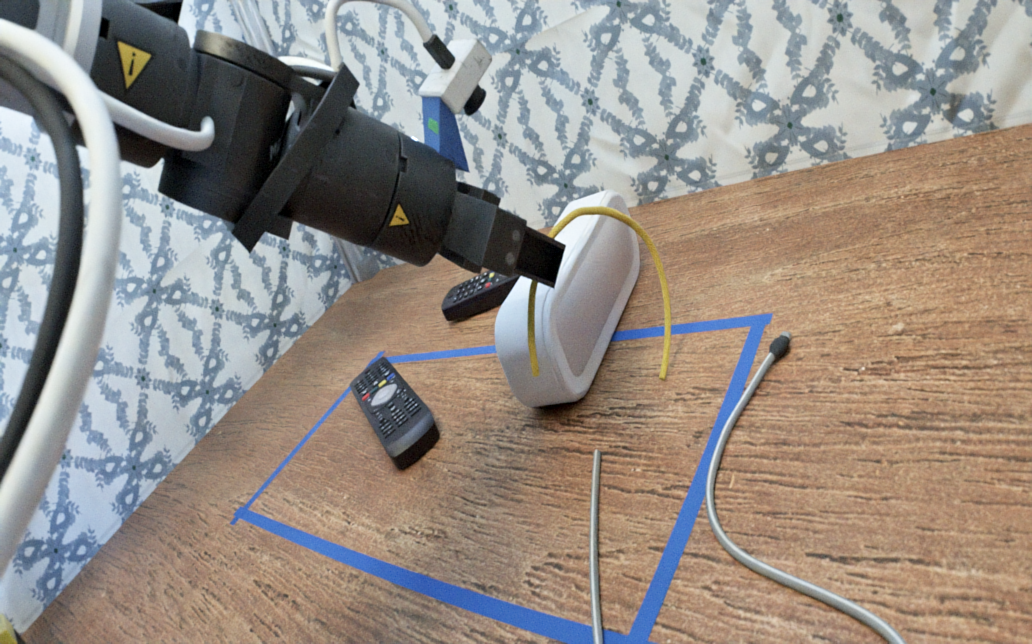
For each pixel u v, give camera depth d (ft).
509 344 1.645
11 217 2.405
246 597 1.744
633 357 1.745
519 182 2.870
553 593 1.236
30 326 2.456
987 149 1.595
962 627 0.759
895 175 1.757
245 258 3.320
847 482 1.069
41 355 0.325
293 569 1.746
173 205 3.018
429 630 1.316
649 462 1.393
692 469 1.308
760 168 2.194
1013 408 0.964
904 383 1.162
